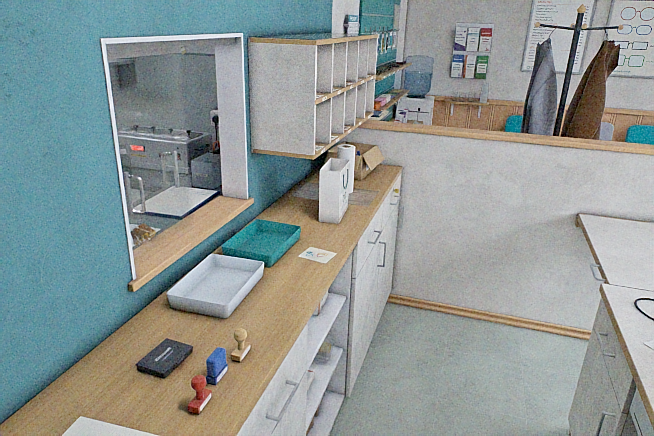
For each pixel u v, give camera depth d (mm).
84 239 1146
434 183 2800
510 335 2852
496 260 2847
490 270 2879
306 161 2578
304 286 1531
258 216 2054
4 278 958
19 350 1015
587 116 2648
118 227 1252
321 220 2017
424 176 2803
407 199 2882
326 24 2580
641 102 4491
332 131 2218
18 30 914
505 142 2606
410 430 2170
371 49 2626
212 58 2710
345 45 2068
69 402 1050
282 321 1352
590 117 2643
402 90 4455
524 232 2741
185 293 1465
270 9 1918
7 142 924
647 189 2477
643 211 2518
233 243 1744
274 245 1792
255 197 2027
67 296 1120
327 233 1913
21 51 926
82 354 1192
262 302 1439
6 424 990
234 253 1656
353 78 2307
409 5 4799
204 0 1479
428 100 4680
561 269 2750
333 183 1947
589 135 2665
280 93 1805
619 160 2470
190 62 2759
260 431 1159
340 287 2017
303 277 1584
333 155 2545
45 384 1094
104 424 983
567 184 2585
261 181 2063
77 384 1102
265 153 1909
